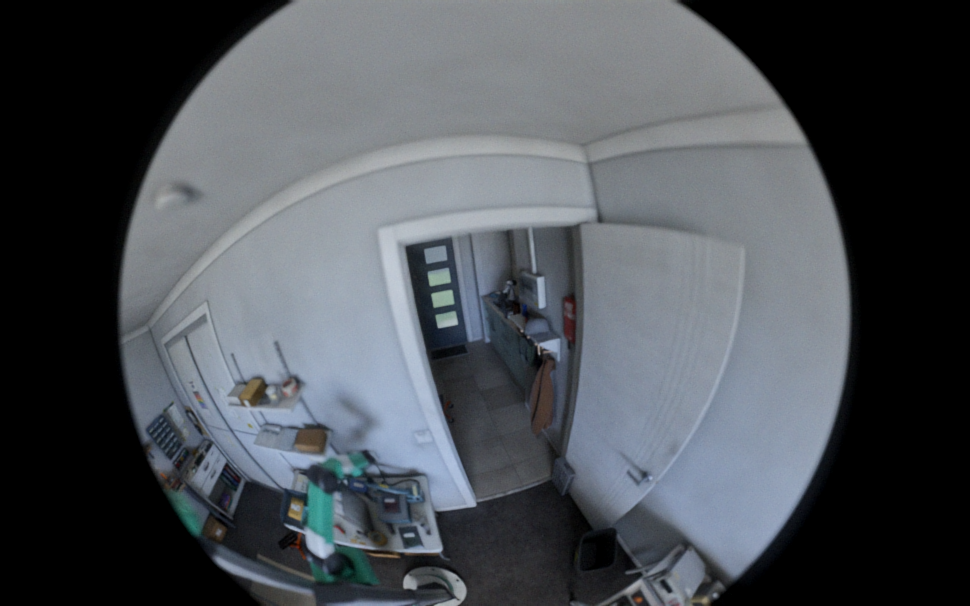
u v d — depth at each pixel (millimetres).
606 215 929
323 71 107
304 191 621
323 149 434
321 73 109
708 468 345
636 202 713
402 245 874
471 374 3616
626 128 486
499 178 844
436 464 1219
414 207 804
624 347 847
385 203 768
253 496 693
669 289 564
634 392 792
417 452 1153
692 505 328
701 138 238
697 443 463
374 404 999
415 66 209
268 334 745
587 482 1173
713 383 376
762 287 215
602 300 953
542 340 1684
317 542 224
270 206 562
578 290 1200
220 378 670
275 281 700
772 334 179
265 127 145
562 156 856
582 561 693
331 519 350
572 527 1087
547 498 1474
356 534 619
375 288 857
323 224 714
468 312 4498
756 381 230
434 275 4176
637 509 720
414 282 4104
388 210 780
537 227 1653
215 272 497
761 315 228
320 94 170
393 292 864
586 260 1006
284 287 726
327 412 945
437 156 749
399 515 812
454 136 679
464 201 844
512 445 2201
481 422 2606
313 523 283
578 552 696
